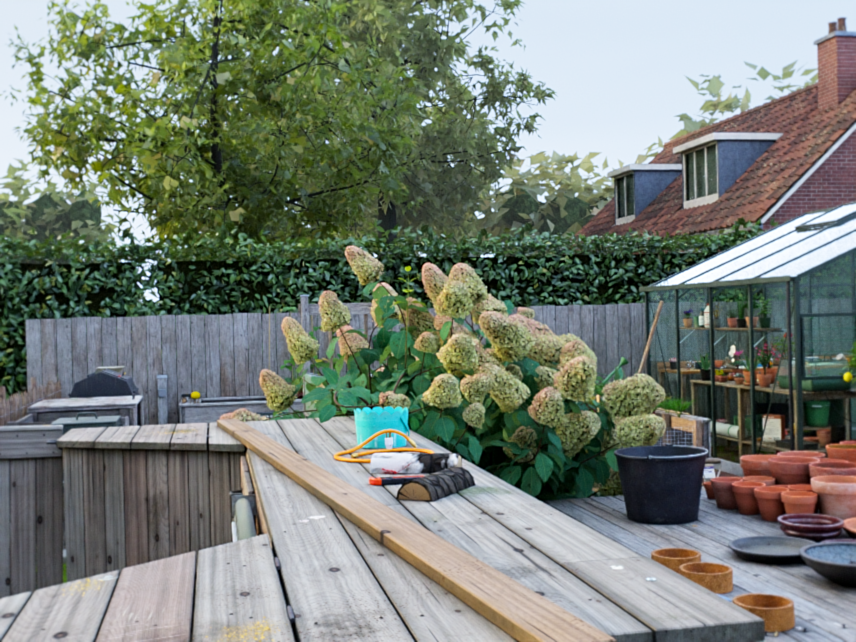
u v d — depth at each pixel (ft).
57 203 144.430
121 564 13.165
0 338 40.096
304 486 9.014
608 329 39.397
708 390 38.025
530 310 16.930
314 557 6.436
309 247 42.206
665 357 39.860
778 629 8.572
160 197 49.185
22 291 40.288
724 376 33.269
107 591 5.711
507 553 6.382
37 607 5.424
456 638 4.738
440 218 106.535
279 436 13.182
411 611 5.191
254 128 50.872
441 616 5.091
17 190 141.080
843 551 10.501
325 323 17.511
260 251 44.104
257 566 6.205
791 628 8.640
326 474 9.269
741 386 31.534
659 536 12.311
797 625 8.738
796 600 9.485
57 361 35.443
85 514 13.344
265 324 36.837
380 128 54.664
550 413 13.616
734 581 10.195
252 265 42.555
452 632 4.829
